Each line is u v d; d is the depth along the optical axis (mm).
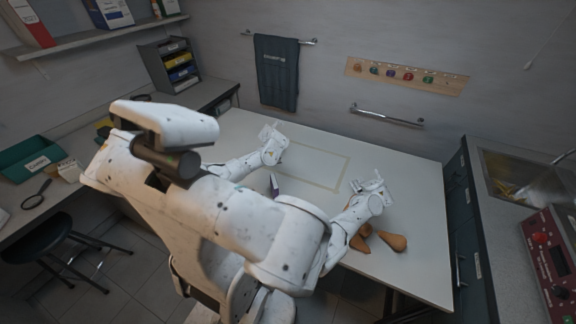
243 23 1505
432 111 1324
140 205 368
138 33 1518
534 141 1179
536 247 740
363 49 1272
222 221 295
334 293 1451
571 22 849
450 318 880
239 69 1790
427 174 1175
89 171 428
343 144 1360
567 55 913
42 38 974
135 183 348
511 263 752
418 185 1118
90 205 1604
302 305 1400
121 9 1233
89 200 1586
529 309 650
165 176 335
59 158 1145
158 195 332
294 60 1430
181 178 306
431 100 1286
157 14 1437
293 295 293
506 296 677
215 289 500
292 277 293
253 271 294
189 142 287
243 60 1712
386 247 877
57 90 1229
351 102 1531
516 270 734
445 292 757
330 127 1760
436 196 1067
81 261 1589
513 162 1171
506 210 913
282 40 1380
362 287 1478
